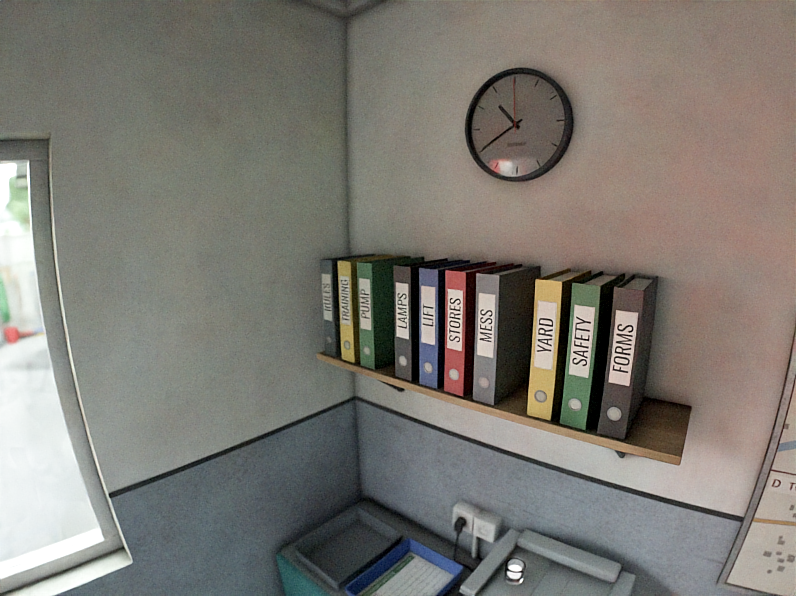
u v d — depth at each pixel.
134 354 1.016
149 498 1.056
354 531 1.531
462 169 1.227
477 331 0.977
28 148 0.802
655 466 0.960
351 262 1.231
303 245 1.431
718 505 0.849
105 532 1.018
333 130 1.467
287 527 1.478
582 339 0.812
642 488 0.987
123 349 0.991
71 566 0.920
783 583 0.707
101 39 0.825
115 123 0.903
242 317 1.275
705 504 0.873
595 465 1.074
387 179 1.424
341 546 1.443
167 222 1.055
